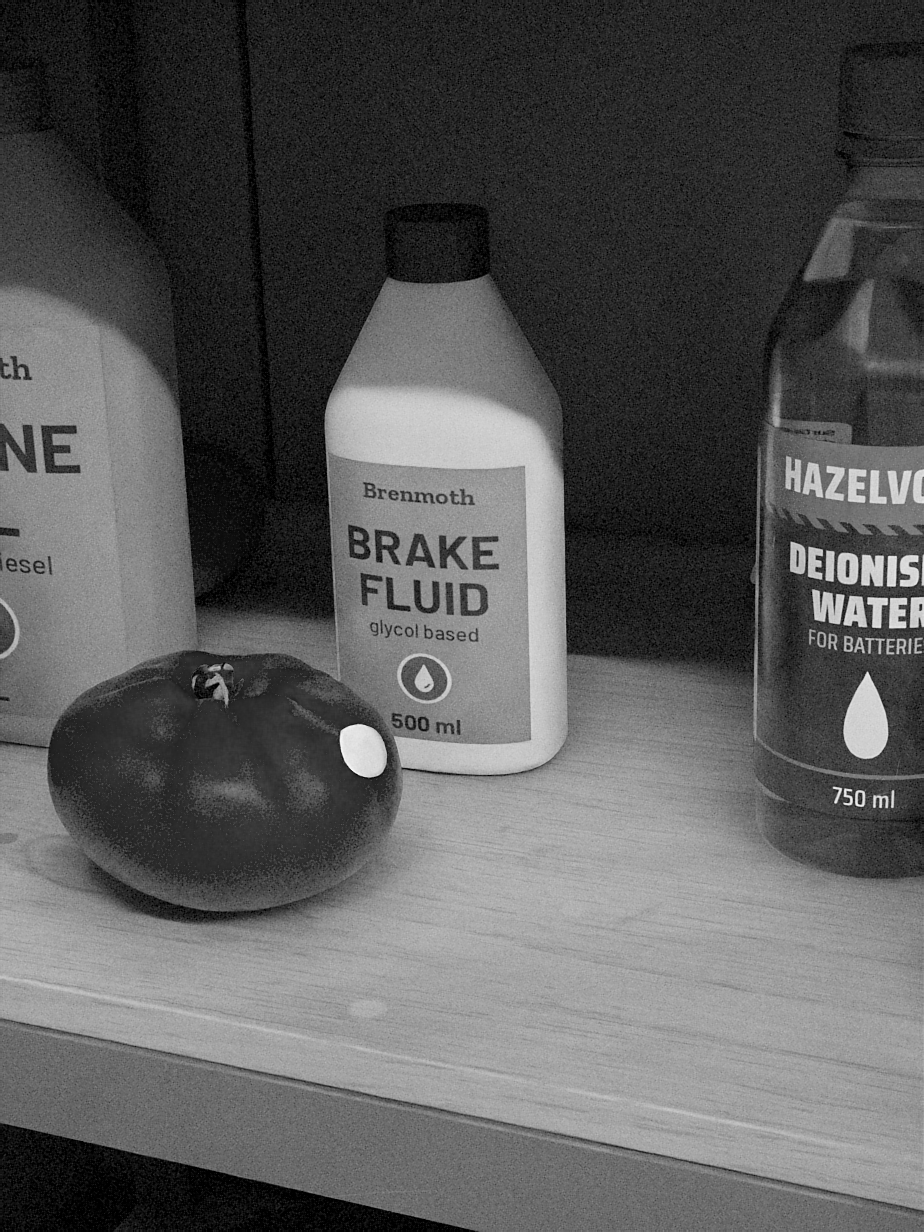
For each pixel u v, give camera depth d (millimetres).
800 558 671
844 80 643
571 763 788
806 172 943
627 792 764
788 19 925
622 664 874
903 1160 561
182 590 809
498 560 748
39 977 658
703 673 862
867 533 656
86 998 649
